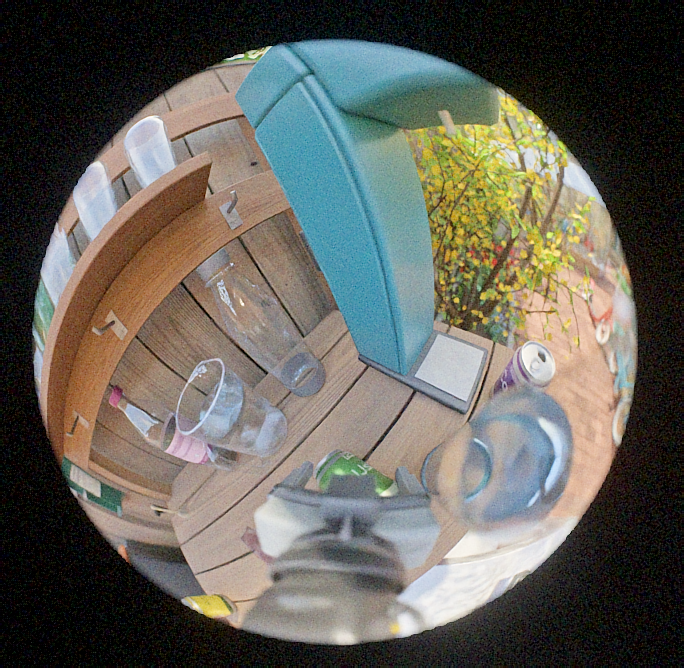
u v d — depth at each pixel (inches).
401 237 5.15
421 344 10.40
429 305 9.23
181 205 4.57
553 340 26.74
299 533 2.16
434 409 8.91
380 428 9.50
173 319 9.65
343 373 13.25
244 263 12.40
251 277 13.30
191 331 11.04
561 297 30.02
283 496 3.42
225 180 7.93
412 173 4.36
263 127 2.56
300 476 5.48
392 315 7.33
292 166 3.96
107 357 4.11
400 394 10.47
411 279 6.57
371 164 3.14
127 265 4.09
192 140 3.55
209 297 11.37
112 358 4.44
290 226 13.69
